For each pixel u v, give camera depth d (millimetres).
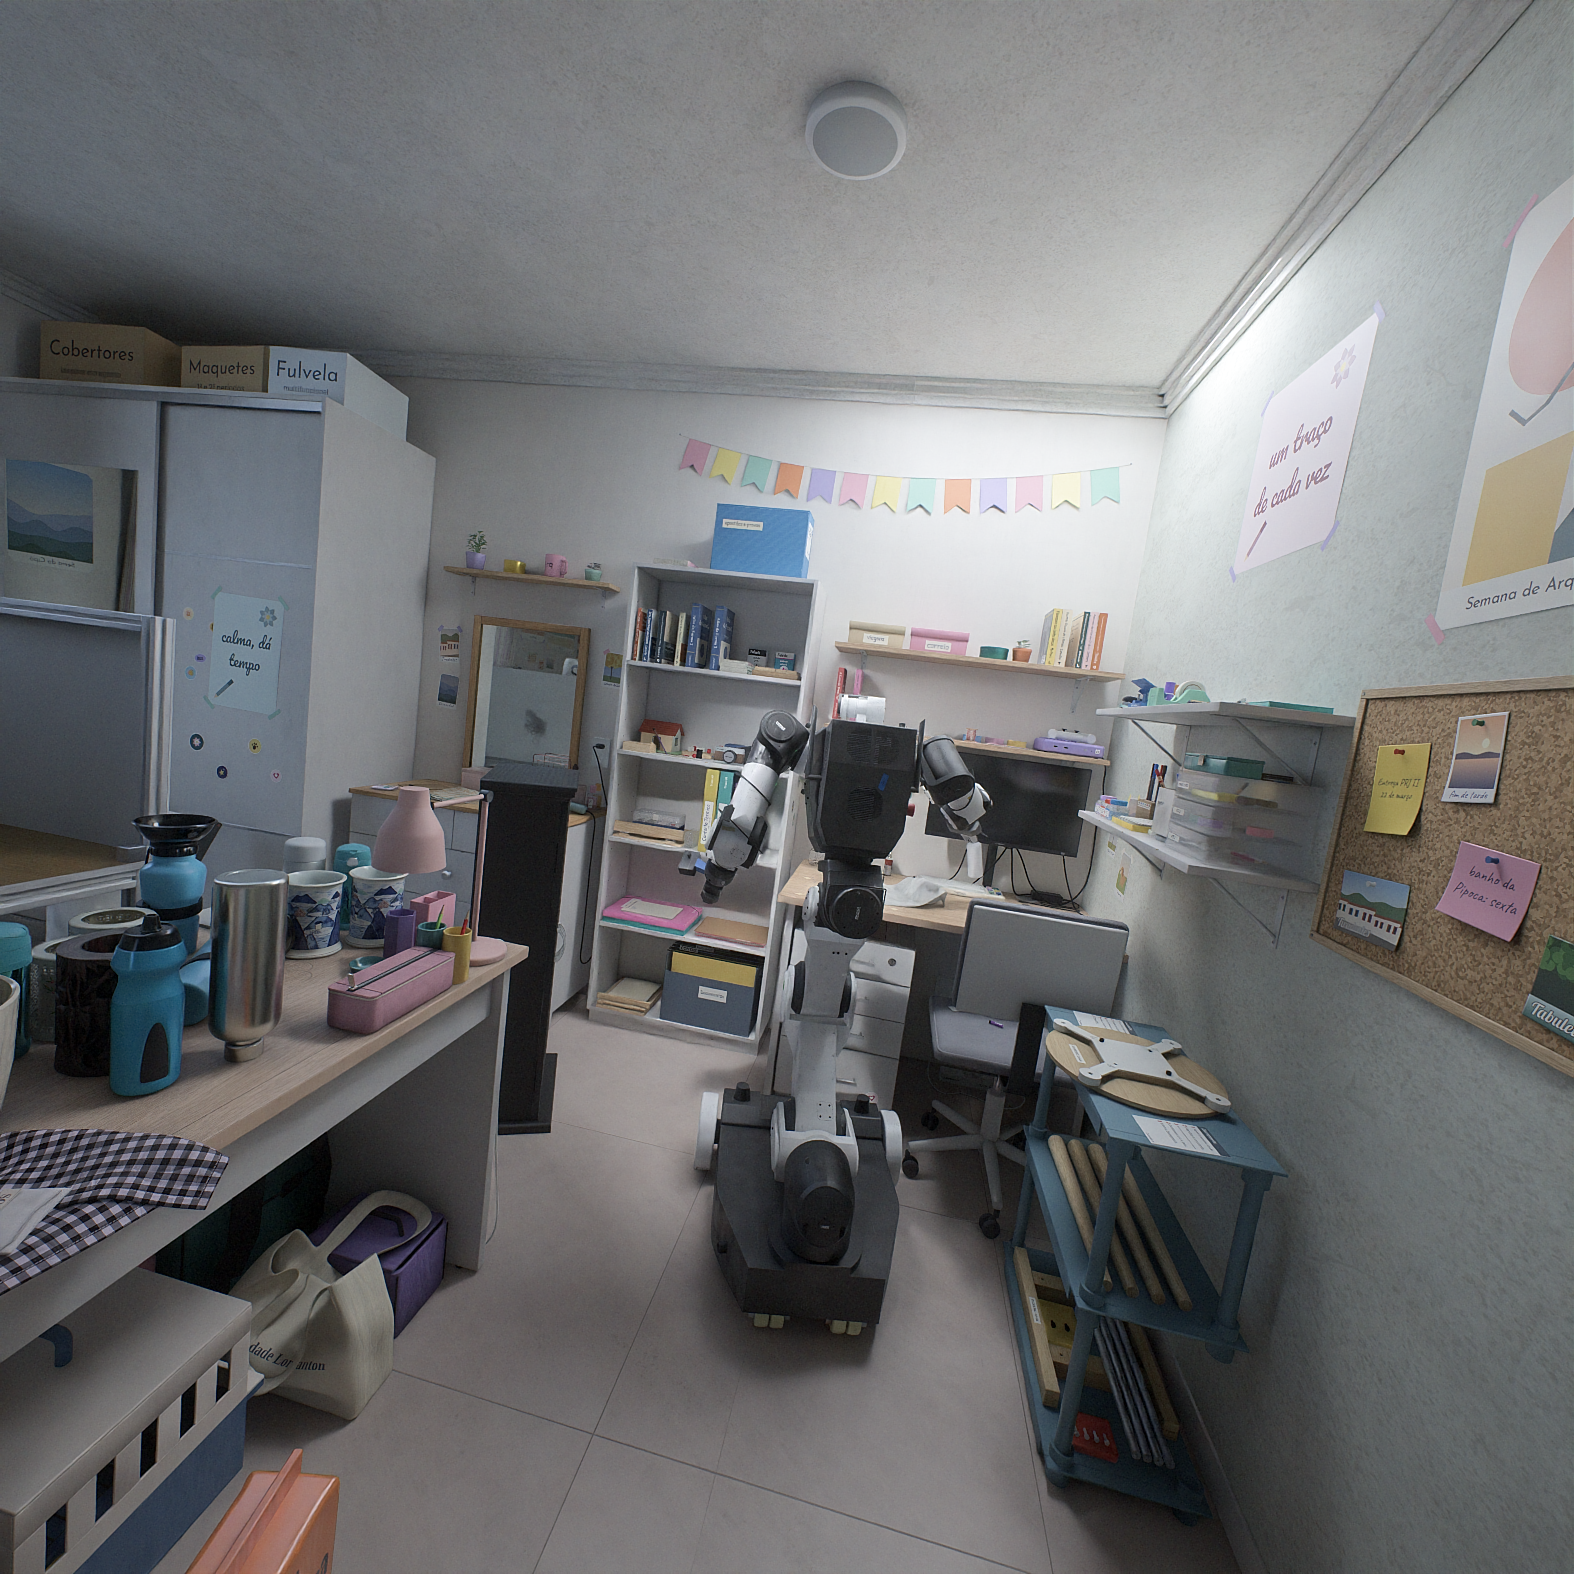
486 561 2962
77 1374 960
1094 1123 1267
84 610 1638
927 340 2292
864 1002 2233
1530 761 849
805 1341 1486
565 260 2110
